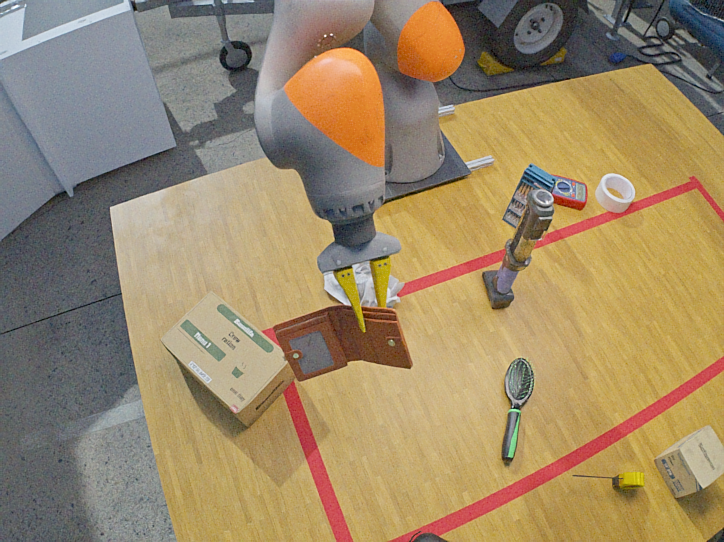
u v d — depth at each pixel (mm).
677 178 1323
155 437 971
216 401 1013
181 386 1030
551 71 2941
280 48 623
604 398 992
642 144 1396
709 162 1362
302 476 931
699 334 1059
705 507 847
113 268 2217
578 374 1024
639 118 1460
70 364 1966
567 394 1002
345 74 555
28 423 1823
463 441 960
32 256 2263
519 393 984
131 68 2051
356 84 559
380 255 679
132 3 2504
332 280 1148
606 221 1240
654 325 1078
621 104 1495
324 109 562
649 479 892
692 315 1087
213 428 983
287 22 606
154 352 1071
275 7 621
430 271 1170
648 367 1023
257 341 971
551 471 918
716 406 962
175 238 1233
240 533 872
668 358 1032
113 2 2283
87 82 2000
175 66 3014
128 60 2013
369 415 994
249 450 959
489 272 1135
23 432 1802
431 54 945
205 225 1252
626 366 1028
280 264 1187
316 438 971
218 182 1326
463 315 1108
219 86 2881
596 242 1205
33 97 1924
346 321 756
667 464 866
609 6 3445
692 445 824
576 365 1035
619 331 1074
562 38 2798
